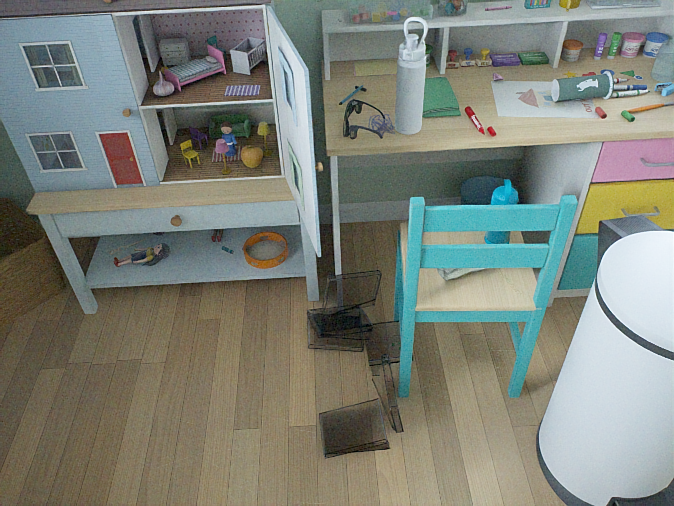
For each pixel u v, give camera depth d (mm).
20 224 2277
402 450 1719
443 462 1687
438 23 1777
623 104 1710
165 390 1899
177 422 1811
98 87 1635
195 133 1960
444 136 1616
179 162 1946
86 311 2142
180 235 2263
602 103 1719
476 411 1805
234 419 1813
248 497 1631
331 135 1640
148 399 1876
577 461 1506
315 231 1546
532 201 2189
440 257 1454
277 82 1612
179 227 1902
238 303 2167
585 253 1936
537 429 1754
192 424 1805
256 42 1846
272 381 1910
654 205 1812
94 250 2410
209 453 1732
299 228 2270
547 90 1785
